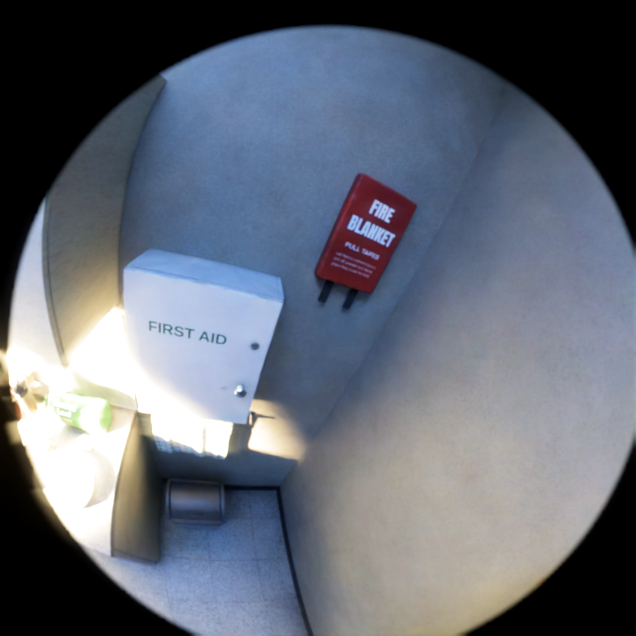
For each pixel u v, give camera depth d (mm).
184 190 403
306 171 453
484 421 412
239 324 495
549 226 308
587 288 242
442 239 599
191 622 485
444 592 314
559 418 269
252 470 1260
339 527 771
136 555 474
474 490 382
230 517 1237
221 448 909
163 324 441
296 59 256
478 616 193
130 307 393
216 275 468
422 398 586
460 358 502
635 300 142
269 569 1034
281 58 246
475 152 466
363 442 774
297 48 230
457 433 465
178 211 428
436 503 455
